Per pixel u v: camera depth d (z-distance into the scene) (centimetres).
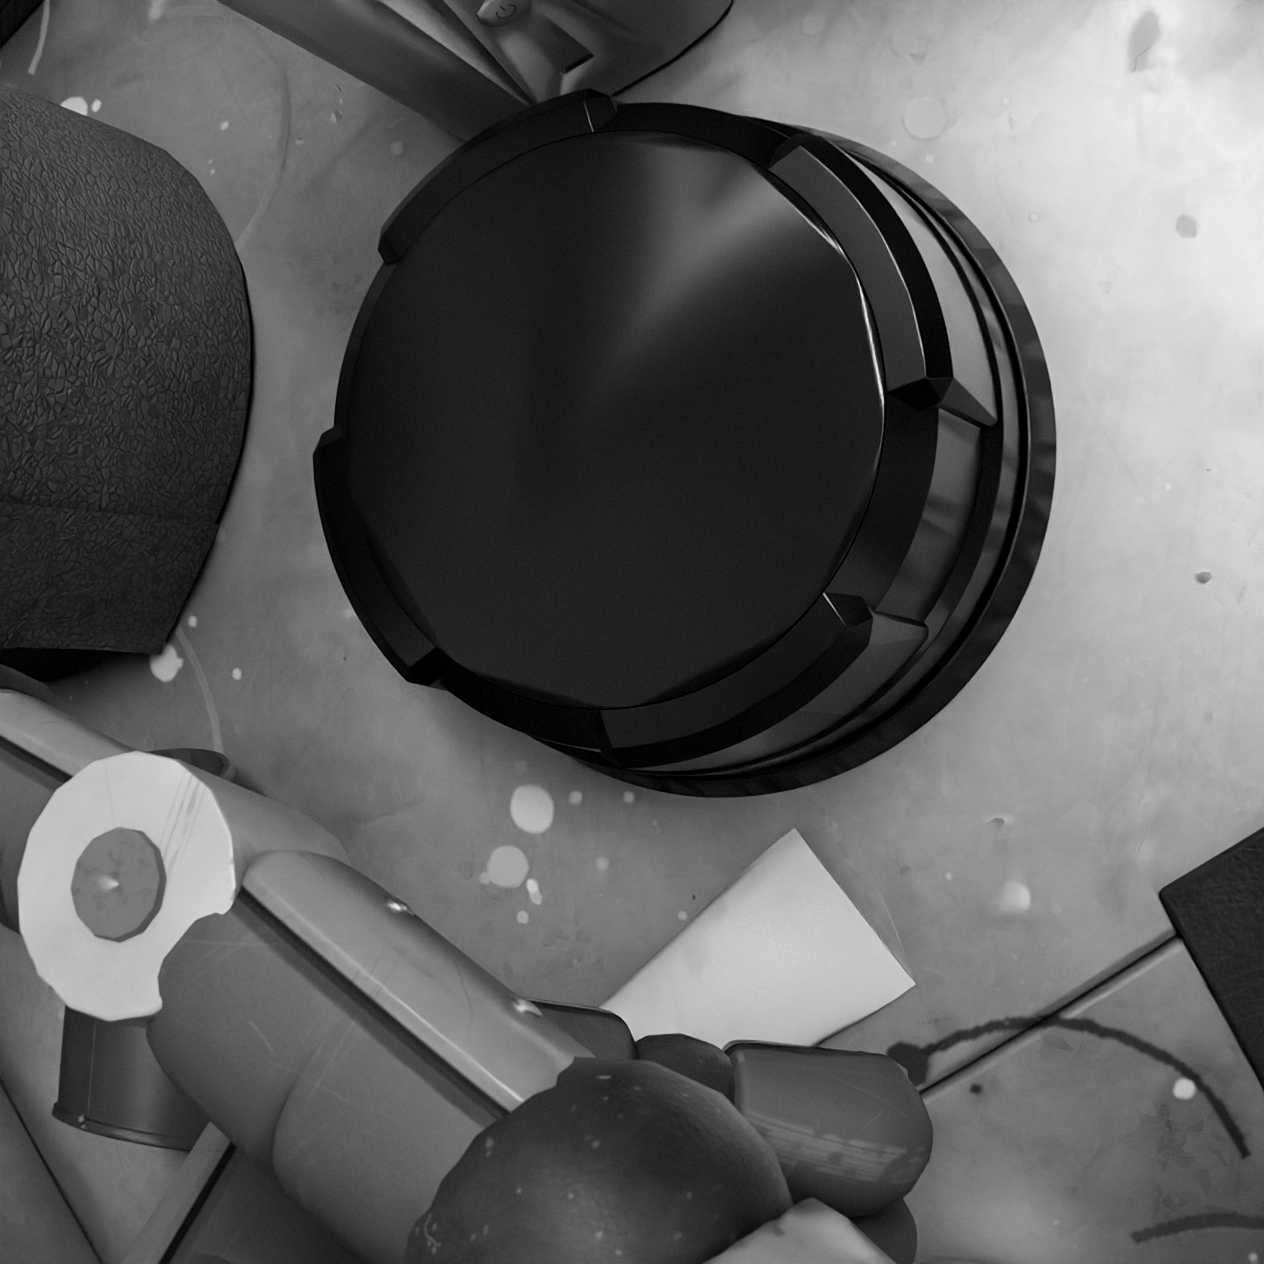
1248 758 30.6
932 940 33.2
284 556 39.8
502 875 37.1
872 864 33.8
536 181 29.7
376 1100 7.8
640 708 28.8
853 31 34.0
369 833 38.7
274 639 39.9
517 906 37.1
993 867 32.7
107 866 8.7
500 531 29.9
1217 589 30.9
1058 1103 32.0
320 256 39.5
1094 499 32.0
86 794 9.0
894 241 27.1
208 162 41.0
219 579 40.6
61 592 36.1
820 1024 33.5
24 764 9.4
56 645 37.3
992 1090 32.6
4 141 32.2
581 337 29.3
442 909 37.9
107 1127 34.2
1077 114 32.0
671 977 33.9
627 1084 7.8
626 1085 7.8
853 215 27.3
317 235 39.5
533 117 29.8
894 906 33.5
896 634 28.7
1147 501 31.5
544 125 29.7
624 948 36.0
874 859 33.7
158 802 8.8
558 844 36.7
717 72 35.3
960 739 33.0
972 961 32.9
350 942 8.3
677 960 34.0
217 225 39.8
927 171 33.3
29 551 34.1
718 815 35.1
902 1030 33.4
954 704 33.1
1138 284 31.6
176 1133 34.6
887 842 33.6
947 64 33.1
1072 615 32.1
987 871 32.8
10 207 31.5
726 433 28.1
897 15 33.6
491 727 37.4
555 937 36.7
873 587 27.6
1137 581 31.6
